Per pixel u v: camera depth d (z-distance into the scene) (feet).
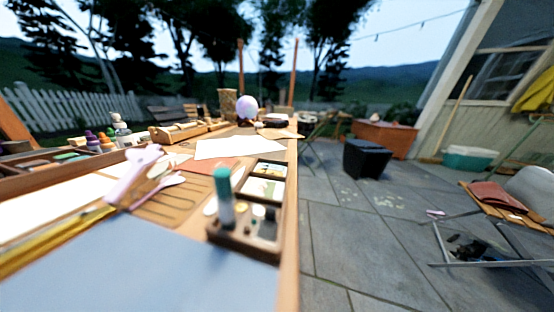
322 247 2.679
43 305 0.289
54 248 0.408
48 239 0.406
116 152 0.962
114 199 0.490
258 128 2.070
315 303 1.921
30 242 0.381
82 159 0.809
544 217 1.630
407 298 2.000
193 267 0.363
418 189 4.686
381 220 3.363
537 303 1.990
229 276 0.347
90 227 0.482
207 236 0.445
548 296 2.071
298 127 5.253
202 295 0.311
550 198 1.636
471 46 5.194
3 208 0.541
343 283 2.148
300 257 2.491
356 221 3.310
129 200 0.546
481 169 6.010
